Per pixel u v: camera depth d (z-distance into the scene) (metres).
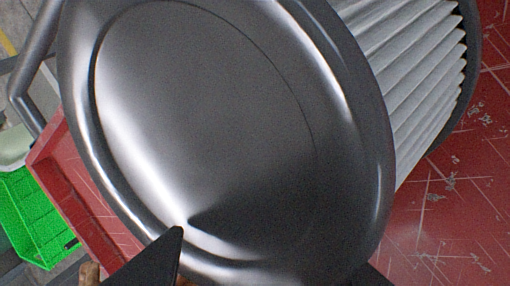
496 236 0.258
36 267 3.297
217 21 0.110
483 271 0.274
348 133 0.098
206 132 0.131
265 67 0.108
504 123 0.226
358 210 0.107
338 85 0.094
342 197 0.109
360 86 0.094
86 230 0.552
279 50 0.100
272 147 0.119
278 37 0.098
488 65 0.218
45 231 2.265
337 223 0.114
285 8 0.093
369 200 0.103
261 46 0.103
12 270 3.352
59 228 2.334
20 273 3.534
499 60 0.214
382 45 0.124
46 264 2.256
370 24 0.115
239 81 0.115
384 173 0.100
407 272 0.310
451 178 0.259
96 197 0.528
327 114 0.100
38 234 2.232
